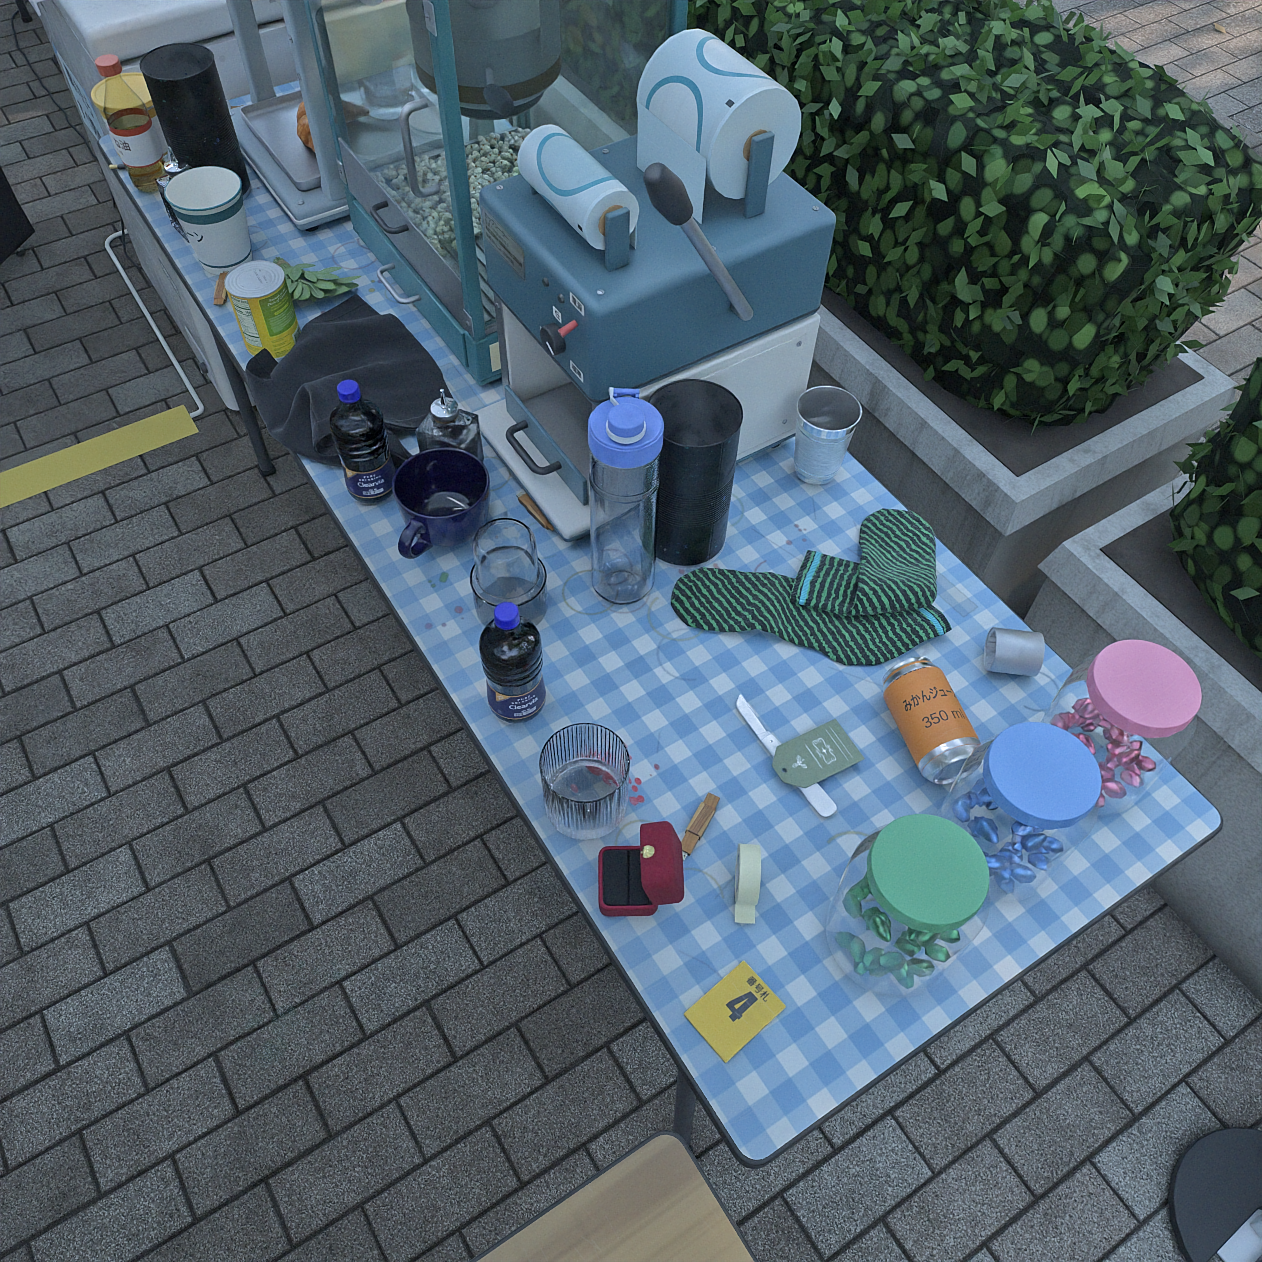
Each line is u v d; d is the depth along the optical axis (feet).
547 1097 5.207
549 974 5.548
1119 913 5.781
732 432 3.869
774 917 3.360
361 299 5.006
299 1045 5.328
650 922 3.345
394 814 6.048
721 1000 3.199
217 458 7.591
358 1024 5.400
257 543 7.167
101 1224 4.871
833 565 4.127
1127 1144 5.126
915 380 5.924
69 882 5.792
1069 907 3.393
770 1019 3.169
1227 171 5.008
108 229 9.083
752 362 3.966
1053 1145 5.119
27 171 9.546
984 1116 5.188
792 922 3.352
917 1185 5.013
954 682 3.870
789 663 3.906
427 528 4.005
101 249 8.926
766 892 3.407
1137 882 3.444
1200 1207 4.905
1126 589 5.124
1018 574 6.245
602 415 3.431
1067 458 5.614
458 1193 4.965
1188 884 5.598
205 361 7.498
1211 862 5.380
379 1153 5.056
